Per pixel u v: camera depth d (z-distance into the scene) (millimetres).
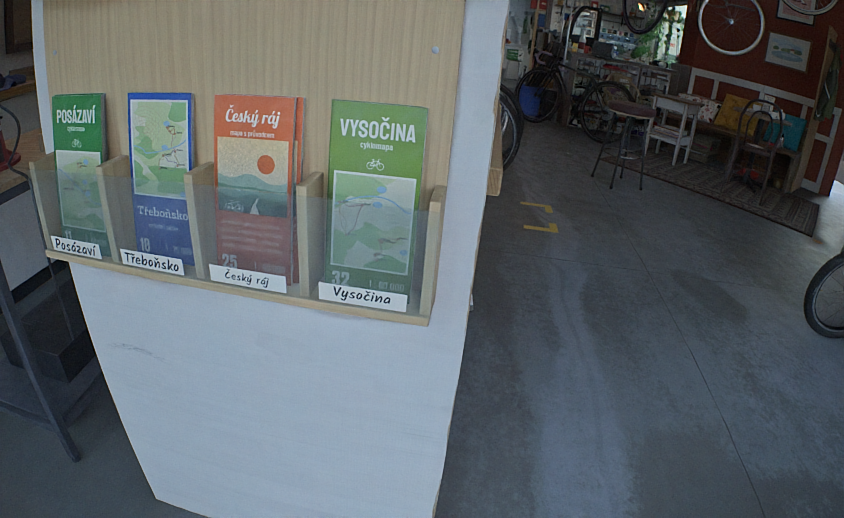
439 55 459
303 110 499
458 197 535
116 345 743
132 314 701
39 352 1030
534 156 4181
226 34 477
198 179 513
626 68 5561
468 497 1091
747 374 1558
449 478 1141
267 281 534
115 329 726
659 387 1493
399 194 506
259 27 469
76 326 1139
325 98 495
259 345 680
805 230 3153
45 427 955
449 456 1207
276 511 883
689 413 1376
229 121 505
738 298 2090
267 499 868
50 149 591
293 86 493
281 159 511
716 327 1846
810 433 1259
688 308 1978
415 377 659
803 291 2206
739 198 3712
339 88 488
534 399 1426
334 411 715
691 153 4938
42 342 1055
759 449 1218
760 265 2471
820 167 4345
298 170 519
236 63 490
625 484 1130
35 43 519
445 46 454
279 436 766
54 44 504
